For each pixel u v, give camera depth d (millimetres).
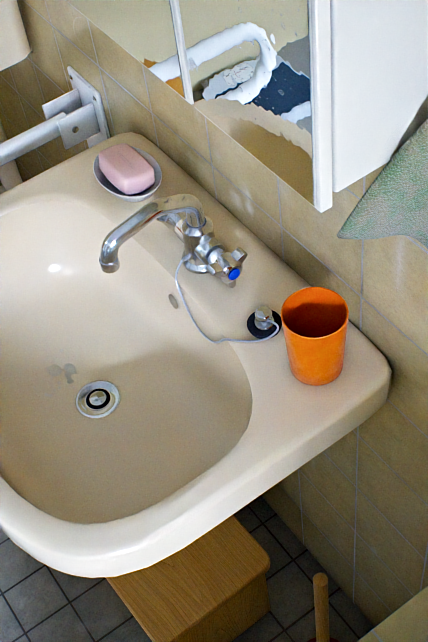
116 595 1817
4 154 1470
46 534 982
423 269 919
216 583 1559
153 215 1090
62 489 1175
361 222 775
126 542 967
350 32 614
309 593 1778
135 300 1337
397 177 741
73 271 1386
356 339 1102
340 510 1534
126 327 1332
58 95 1657
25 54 1602
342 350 1033
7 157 1474
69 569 990
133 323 1333
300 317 1060
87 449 1214
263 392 1068
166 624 1523
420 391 1063
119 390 1267
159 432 1218
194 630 1588
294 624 1744
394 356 1073
